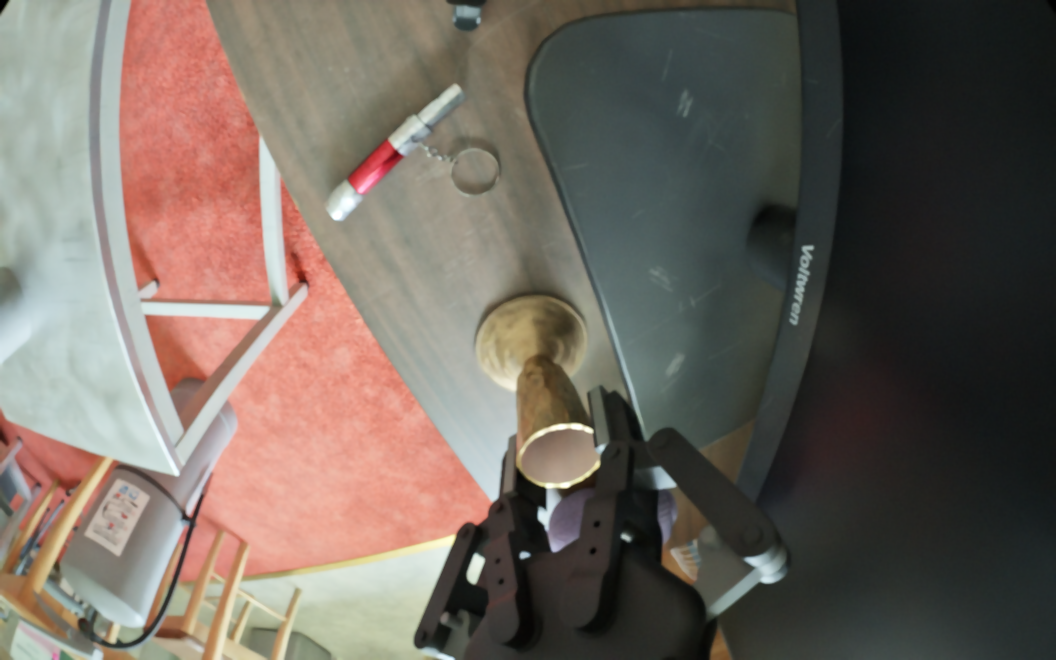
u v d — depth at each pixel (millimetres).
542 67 154
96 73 137
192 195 612
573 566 113
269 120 159
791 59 155
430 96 168
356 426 933
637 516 122
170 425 314
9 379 219
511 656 99
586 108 165
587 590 95
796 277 158
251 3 125
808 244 146
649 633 81
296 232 695
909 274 94
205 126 554
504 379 242
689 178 186
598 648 86
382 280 210
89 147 160
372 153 168
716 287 218
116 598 335
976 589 55
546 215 205
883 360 111
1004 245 54
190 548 1163
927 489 87
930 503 85
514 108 176
